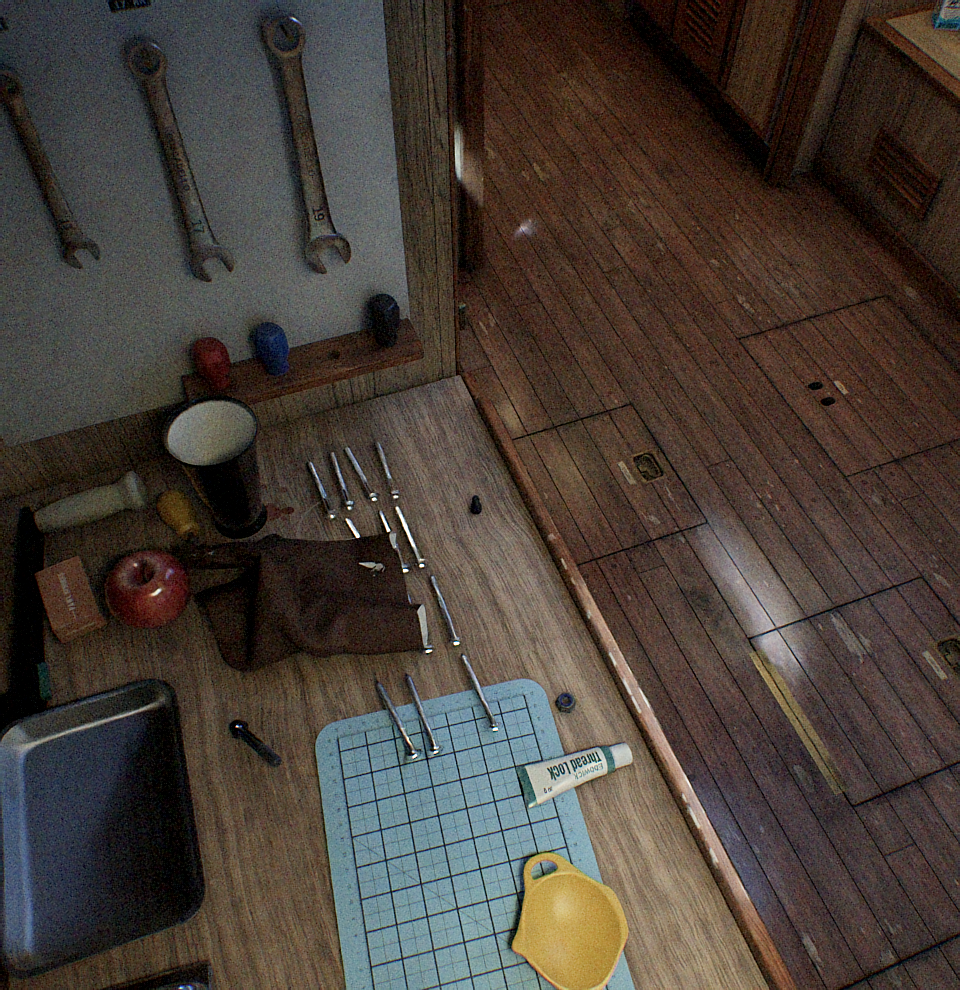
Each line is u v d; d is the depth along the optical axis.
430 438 1.065
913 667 1.855
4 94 0.654
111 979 0.738
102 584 0.951
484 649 0.906
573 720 0.864
